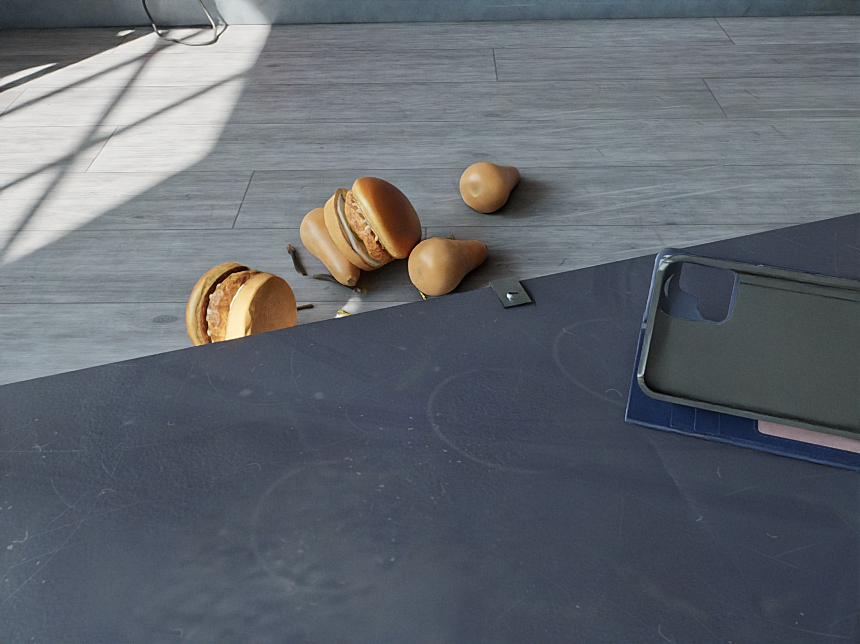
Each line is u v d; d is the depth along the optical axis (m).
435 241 0.890
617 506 0.375
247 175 1.157
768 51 1.481
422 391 0.437
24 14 1.643
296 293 0.935
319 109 1.326
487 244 1.006
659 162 1.161
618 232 1.021
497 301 0.498
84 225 1.061
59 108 1.351
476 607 0.336
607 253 0.985
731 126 1.246
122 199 1.111
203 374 0.452
